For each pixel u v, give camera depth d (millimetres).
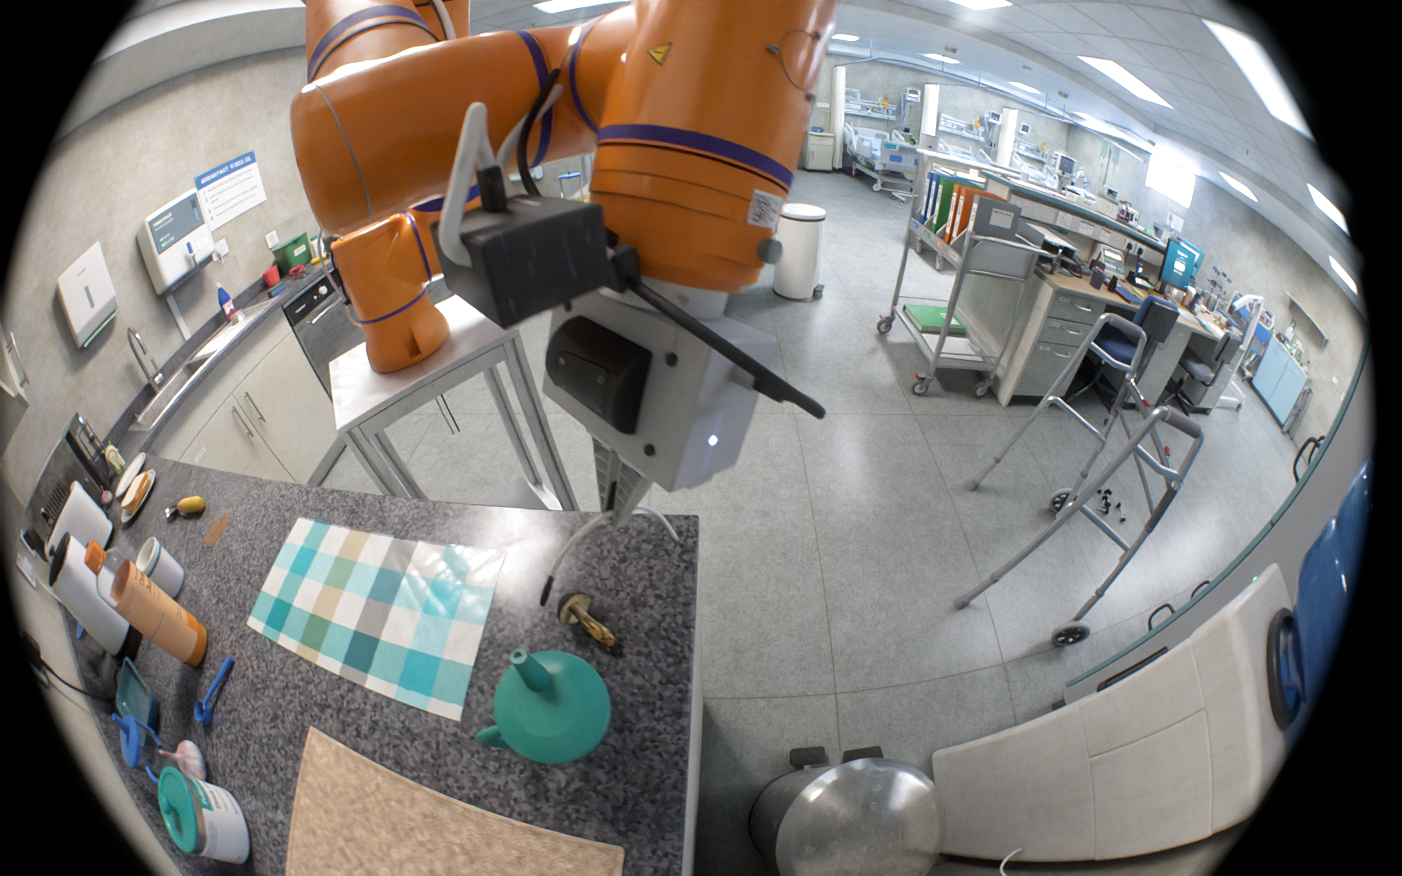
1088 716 350
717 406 194
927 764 798
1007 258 1389
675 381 185
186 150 689
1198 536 1020
